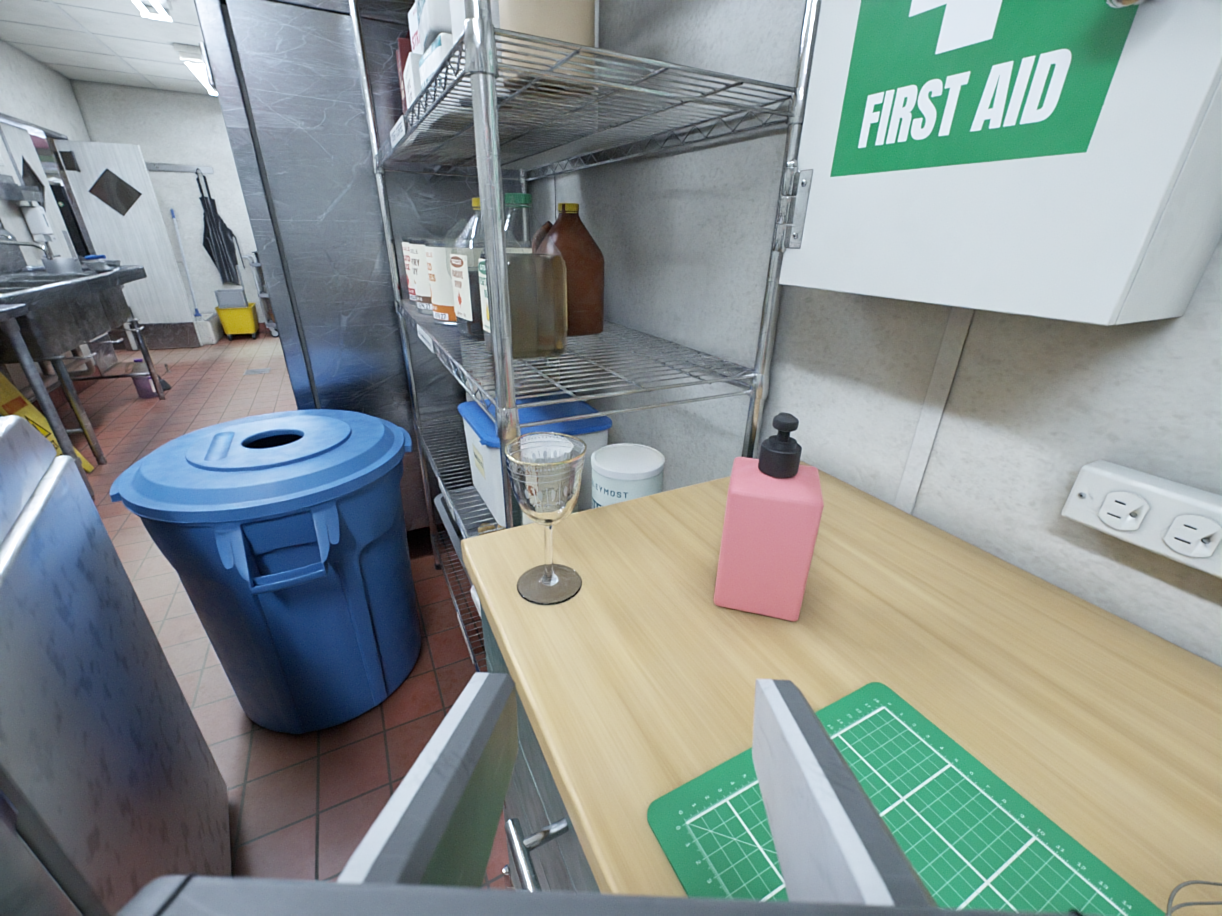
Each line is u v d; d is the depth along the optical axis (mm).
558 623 453
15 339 2071
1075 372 477
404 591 1409
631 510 641
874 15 455
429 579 1919
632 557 548
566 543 570
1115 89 329
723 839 291
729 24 773
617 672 404
